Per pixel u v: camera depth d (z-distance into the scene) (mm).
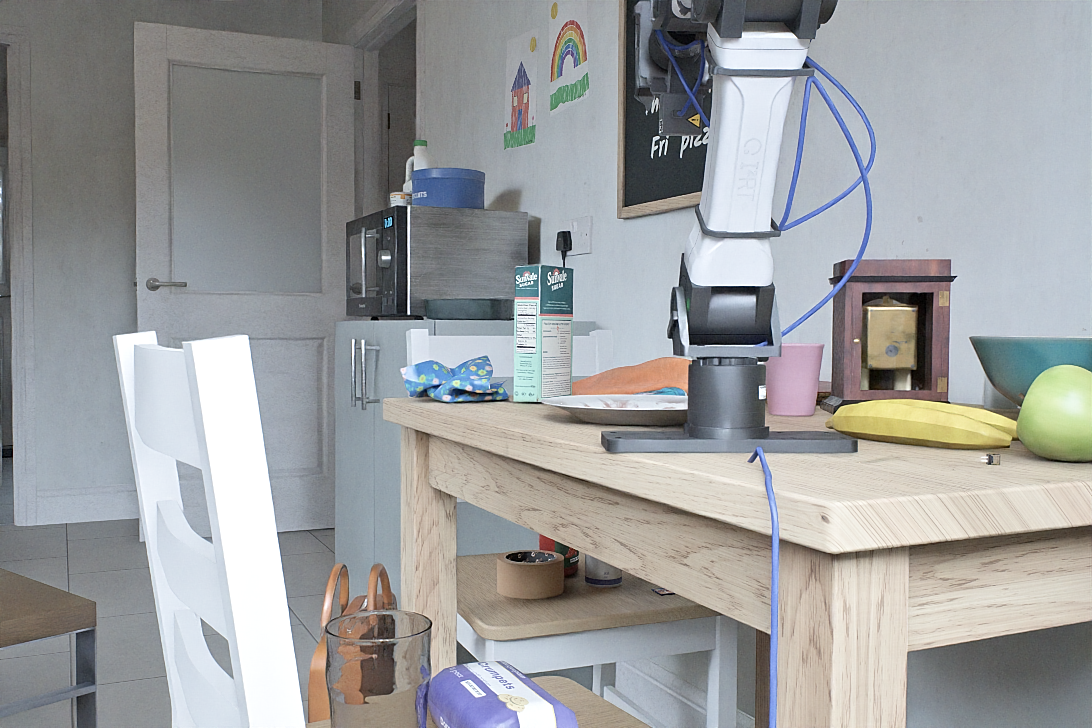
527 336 1303
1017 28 1317
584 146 2404
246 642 612
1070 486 663
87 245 4383
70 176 4346
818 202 1666
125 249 4447
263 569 615
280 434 4163
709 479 691
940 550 672
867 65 1561
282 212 4145
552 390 1321
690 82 1060
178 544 751
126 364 898
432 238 2481
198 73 4001
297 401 4185
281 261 4151
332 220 4210
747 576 720
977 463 754
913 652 1491
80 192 4364
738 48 715
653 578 835
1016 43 1319
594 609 1434
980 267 1374
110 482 4457
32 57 4269
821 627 620
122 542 4001
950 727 1430
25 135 4255
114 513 4454
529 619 1383
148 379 748
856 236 1587
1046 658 1289
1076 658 1251
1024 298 1312
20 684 2423
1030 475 694
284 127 4136
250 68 4066
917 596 665
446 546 1358
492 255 2548
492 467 1145
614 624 1409
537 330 1296
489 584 1569
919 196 1470
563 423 1046
